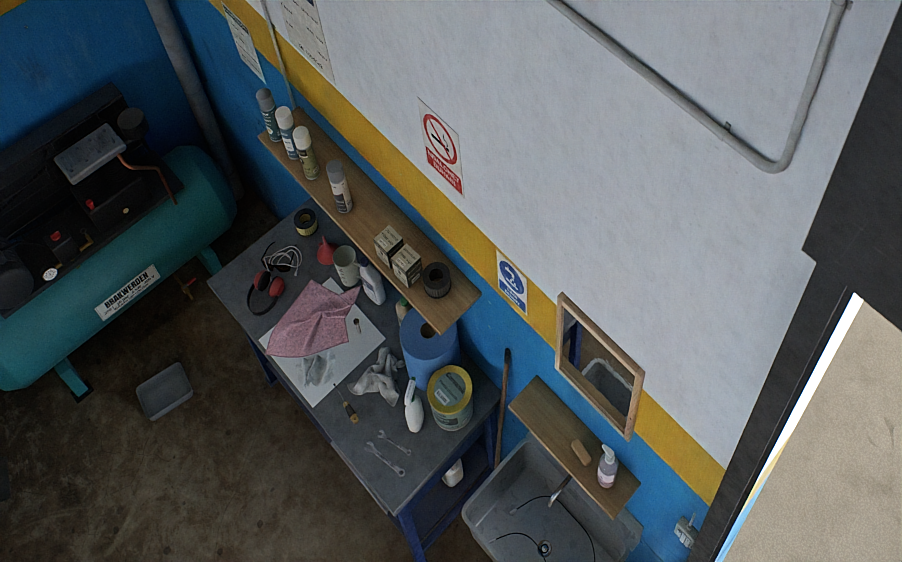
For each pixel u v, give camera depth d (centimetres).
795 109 147.0
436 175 286.3
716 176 173.4
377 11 251.6
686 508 279.7
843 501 434.4
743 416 218.4
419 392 360.7
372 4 251.6
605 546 348.3
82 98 416.7
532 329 296.7
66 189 428.2
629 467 298.4
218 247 500.8
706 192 178.8
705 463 250.4
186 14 416.1
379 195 335.9
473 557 413.1
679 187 185.1
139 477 427.7
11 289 386.7
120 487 424.7
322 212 407.5
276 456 435.9
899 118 94.3
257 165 477.3
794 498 434.3
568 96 198.8
